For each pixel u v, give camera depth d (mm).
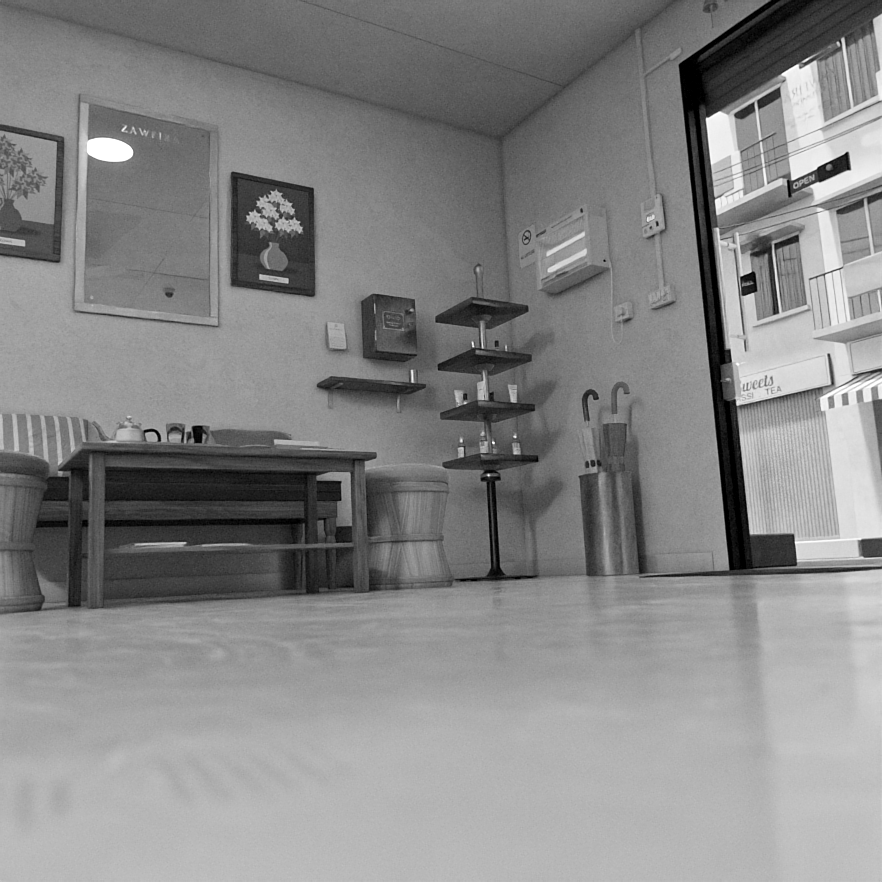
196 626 1187
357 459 2718
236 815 236
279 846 207
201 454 2456
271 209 4054
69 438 3281
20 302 3429
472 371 4261
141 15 3694
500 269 4769
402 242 4451
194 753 322
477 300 3979
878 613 845
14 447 3139
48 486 2947
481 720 365
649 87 3886
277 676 557
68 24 3709
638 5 3783
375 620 1139
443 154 4687
